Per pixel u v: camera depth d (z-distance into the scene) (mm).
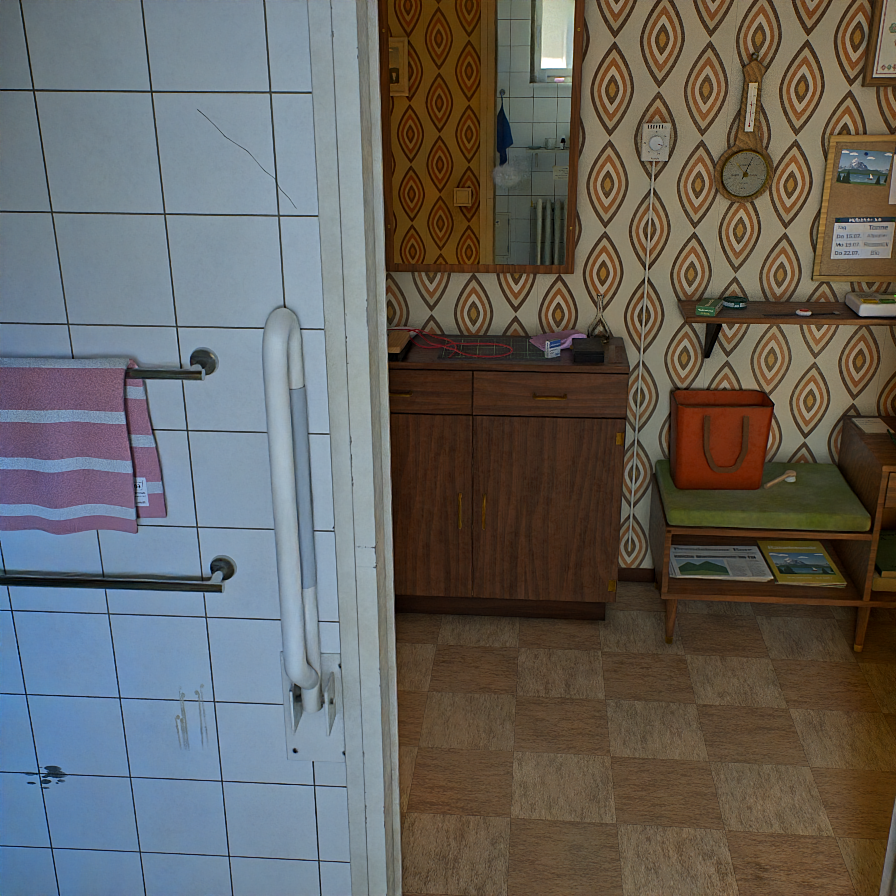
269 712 1670
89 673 1670
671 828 2495
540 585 3290
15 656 1669
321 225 1376
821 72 2994
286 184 1370
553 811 2548
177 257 1417
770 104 3034
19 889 1842
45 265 1436
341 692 1638
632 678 3071
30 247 1428
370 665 1612
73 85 1348
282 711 1668
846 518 3027
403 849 2432
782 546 3412
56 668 1672
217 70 1327
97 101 1352
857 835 2476
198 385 1480
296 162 1359
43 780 1752
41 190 1399
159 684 1667
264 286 1422
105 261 1427
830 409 3342
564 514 3197
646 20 2981
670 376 3345
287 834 1754
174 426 1506
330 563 1566
